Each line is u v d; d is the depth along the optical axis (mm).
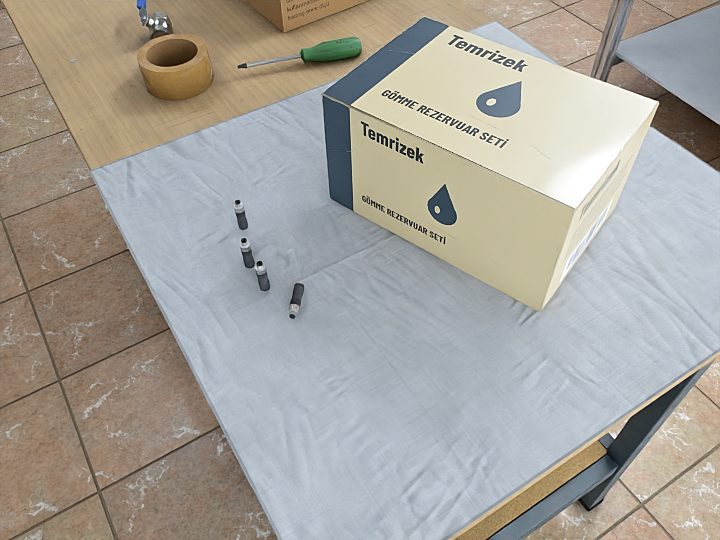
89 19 1093
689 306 691
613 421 606
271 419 611
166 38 962
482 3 2762
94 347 1658
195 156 860
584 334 669
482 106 660
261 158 855
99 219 1956
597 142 621
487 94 673
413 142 638
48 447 1485
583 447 610
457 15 1087
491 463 581
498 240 652
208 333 676
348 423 608
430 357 653
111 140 885
